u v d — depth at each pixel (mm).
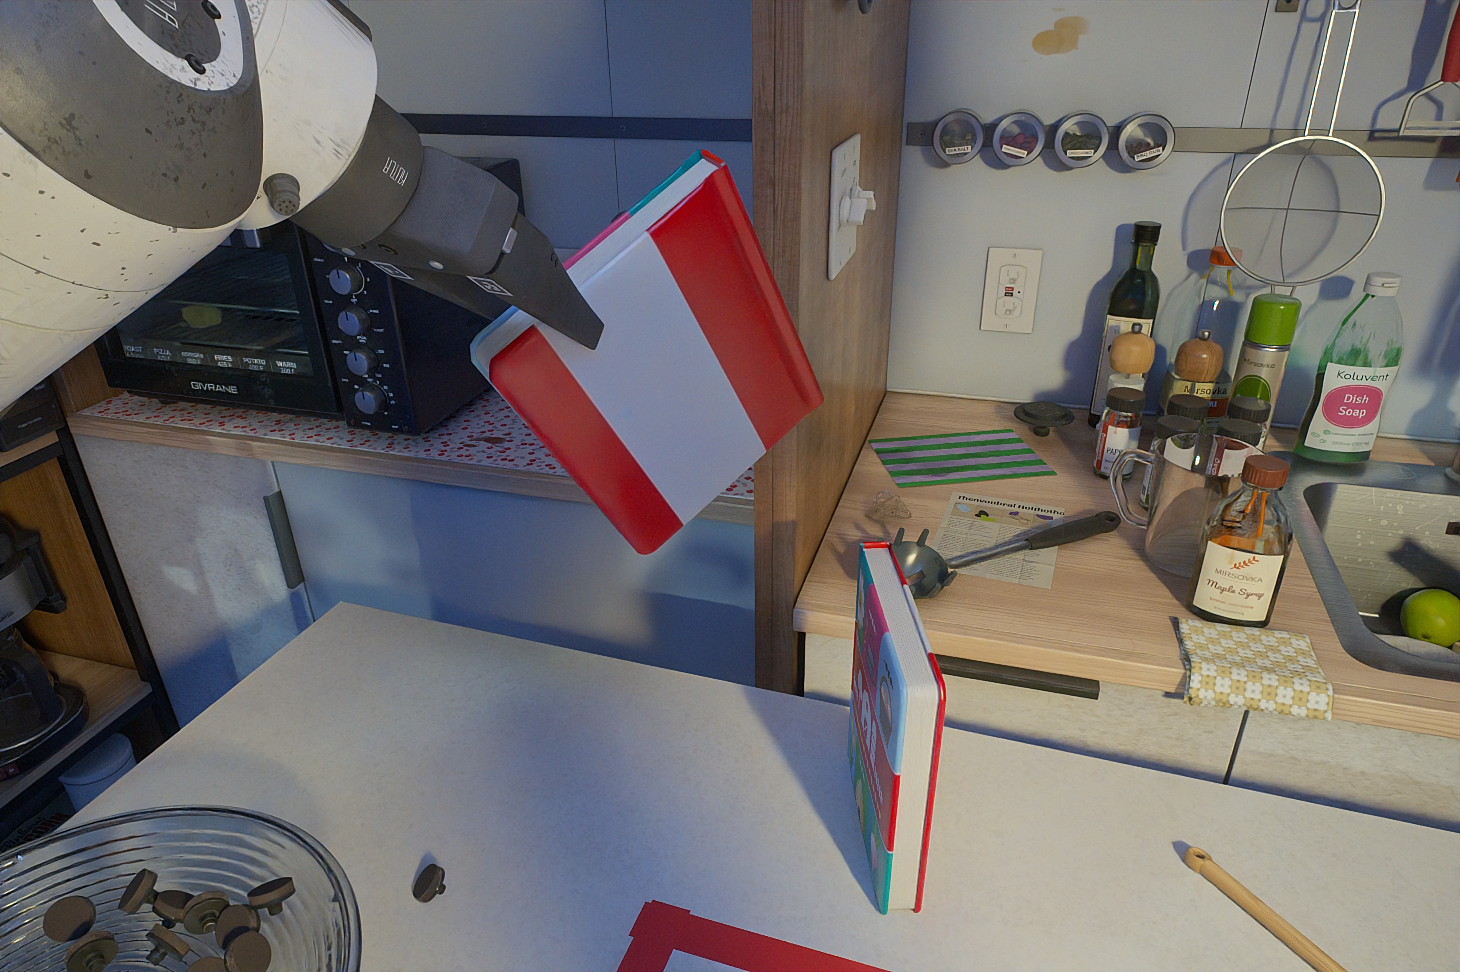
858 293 1075
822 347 914
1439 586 1143
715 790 768
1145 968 623
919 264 1325
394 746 820
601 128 1366
